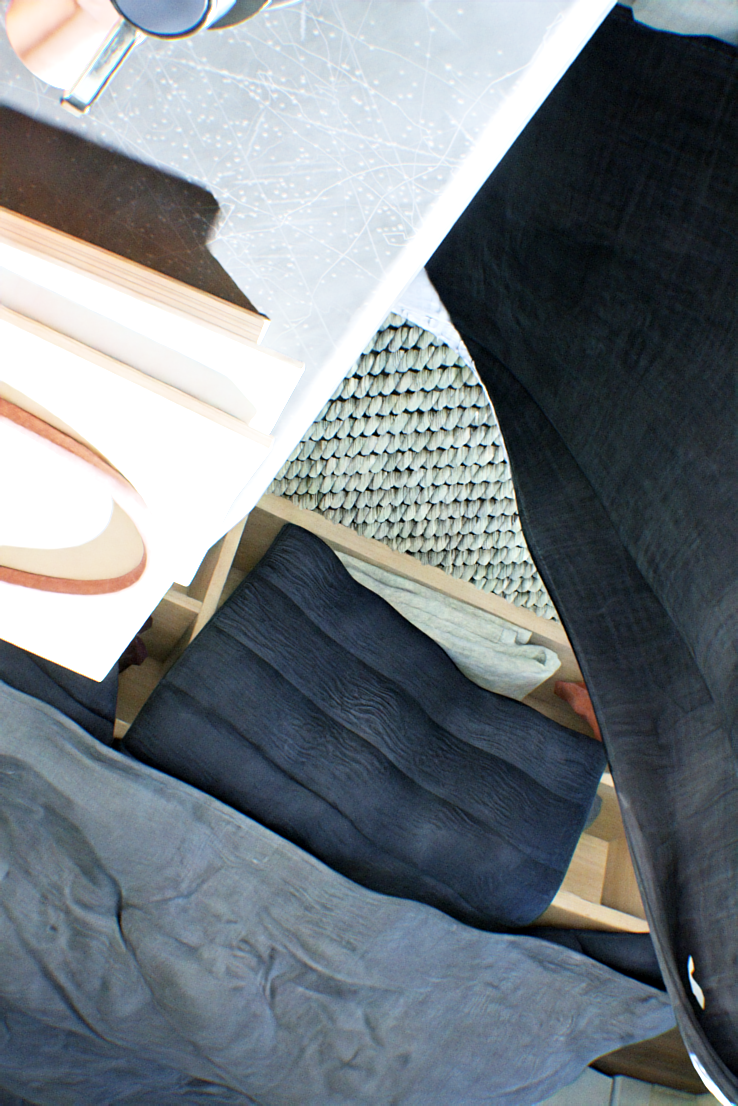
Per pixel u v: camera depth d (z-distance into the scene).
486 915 1.428
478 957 1.435
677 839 0.516
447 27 0.206
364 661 1.449
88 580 0.348
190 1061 1.485
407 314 0.659
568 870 1.721
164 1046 1.461
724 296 0.505
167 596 1.464
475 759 1.454
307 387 0.293
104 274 0.265
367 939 1.378
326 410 1.442
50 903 1.343
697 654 0.514
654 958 1.474
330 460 1.525
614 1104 3.760
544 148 0.511
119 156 0.245
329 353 0.282
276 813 1.348
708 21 0.444
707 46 0.450
